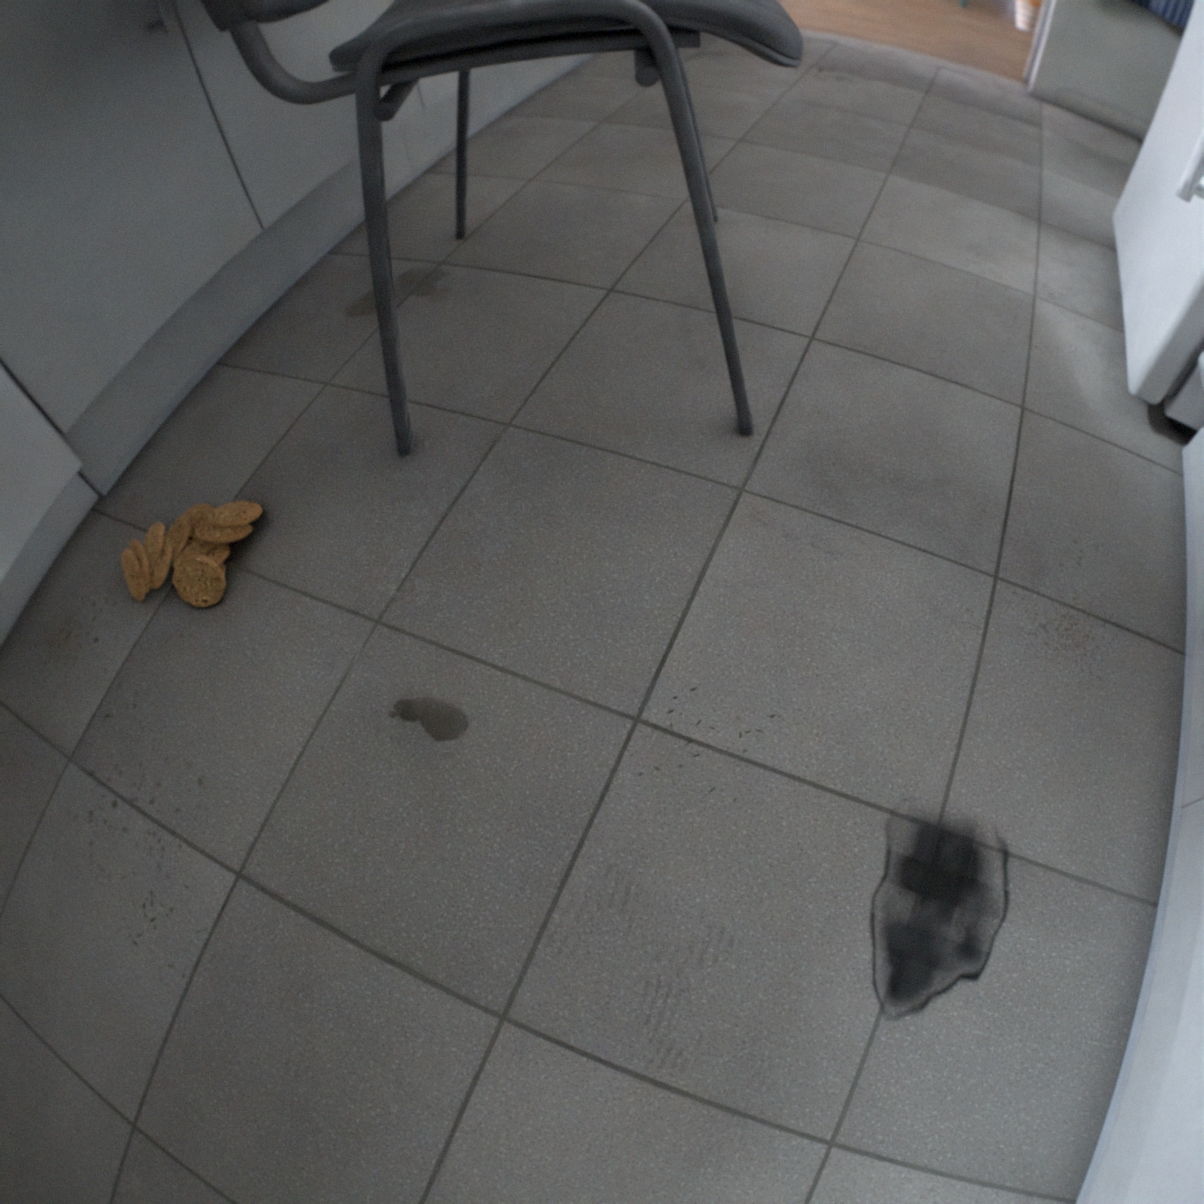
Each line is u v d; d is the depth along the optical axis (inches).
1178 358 28.05
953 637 27.56
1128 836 24.13
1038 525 29.85
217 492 31.27
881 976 22.49
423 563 29.17
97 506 31.44
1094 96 50.53
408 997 22.27
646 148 44.28
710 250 22.44
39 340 22.04
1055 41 46.77
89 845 24.09
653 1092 21.10
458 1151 20.19
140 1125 19.67
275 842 24.38
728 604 28.18
